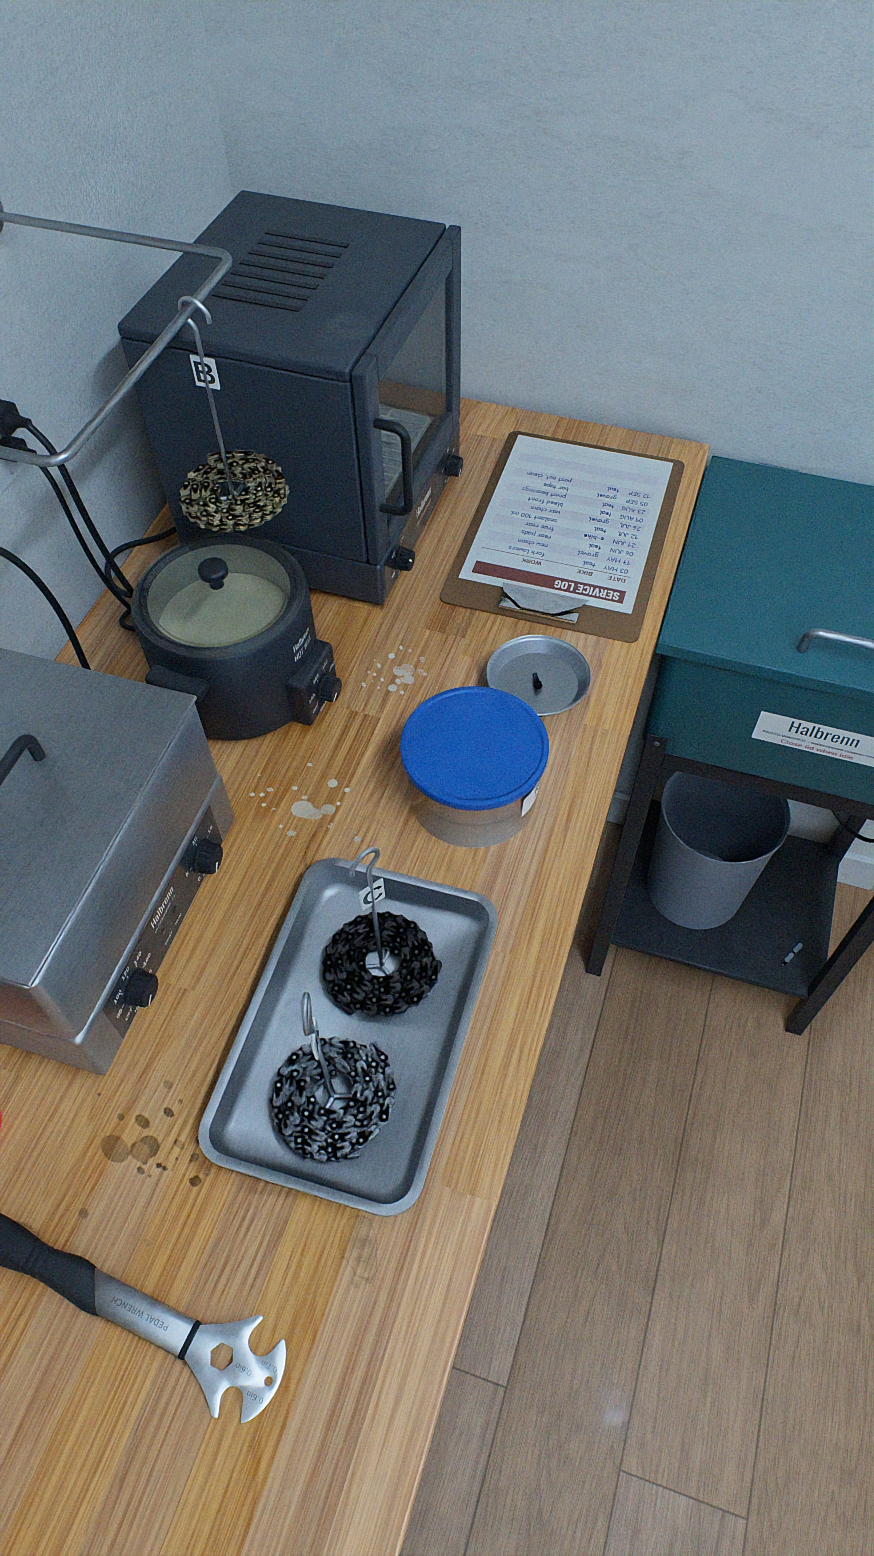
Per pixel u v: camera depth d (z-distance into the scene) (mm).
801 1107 1736
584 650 1109
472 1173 800
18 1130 824
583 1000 1851
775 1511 1419
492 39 1042
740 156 1055
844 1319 1553
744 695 1168
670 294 1192
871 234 1073
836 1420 1479
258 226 1046
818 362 1199
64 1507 681
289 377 929
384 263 1002
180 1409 712
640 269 1180
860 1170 1676
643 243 1155
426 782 911
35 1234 779
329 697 1020
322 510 1049
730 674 1148
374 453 976
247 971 900
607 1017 1832
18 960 695
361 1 1053
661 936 1762
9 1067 853
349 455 978
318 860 963
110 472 1166
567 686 1061
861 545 1219
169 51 1074
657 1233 1626
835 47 957
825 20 944
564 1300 1573
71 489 972
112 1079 846
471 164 1147
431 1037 861
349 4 1059
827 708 1142
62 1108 833
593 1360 1526
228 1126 818
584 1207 1649
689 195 1100
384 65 1094
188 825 871
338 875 934
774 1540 1401
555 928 919
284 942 882
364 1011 857
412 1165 798
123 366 1138
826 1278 1585
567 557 1186
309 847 972
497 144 1121
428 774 916
